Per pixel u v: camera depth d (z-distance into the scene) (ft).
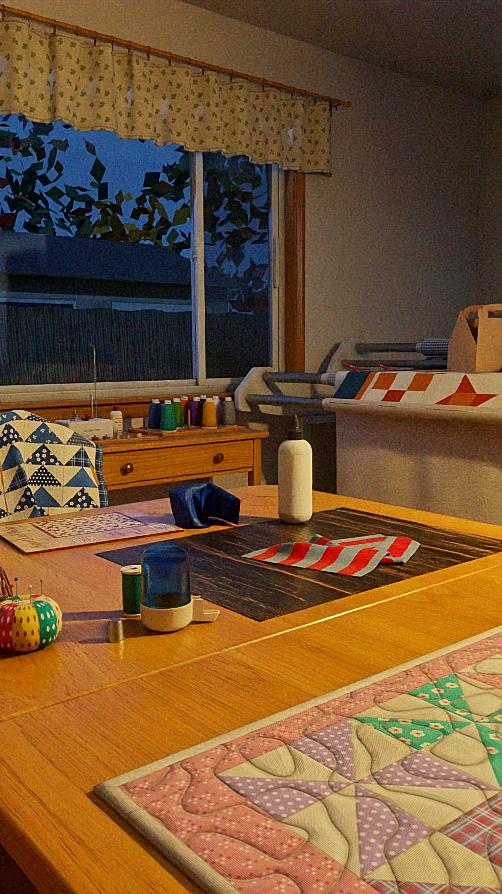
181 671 2.513
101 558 3.887
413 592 3.334
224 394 11.021
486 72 12.864
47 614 2.679
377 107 12.615
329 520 4.701
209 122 10.310
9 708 2.266
